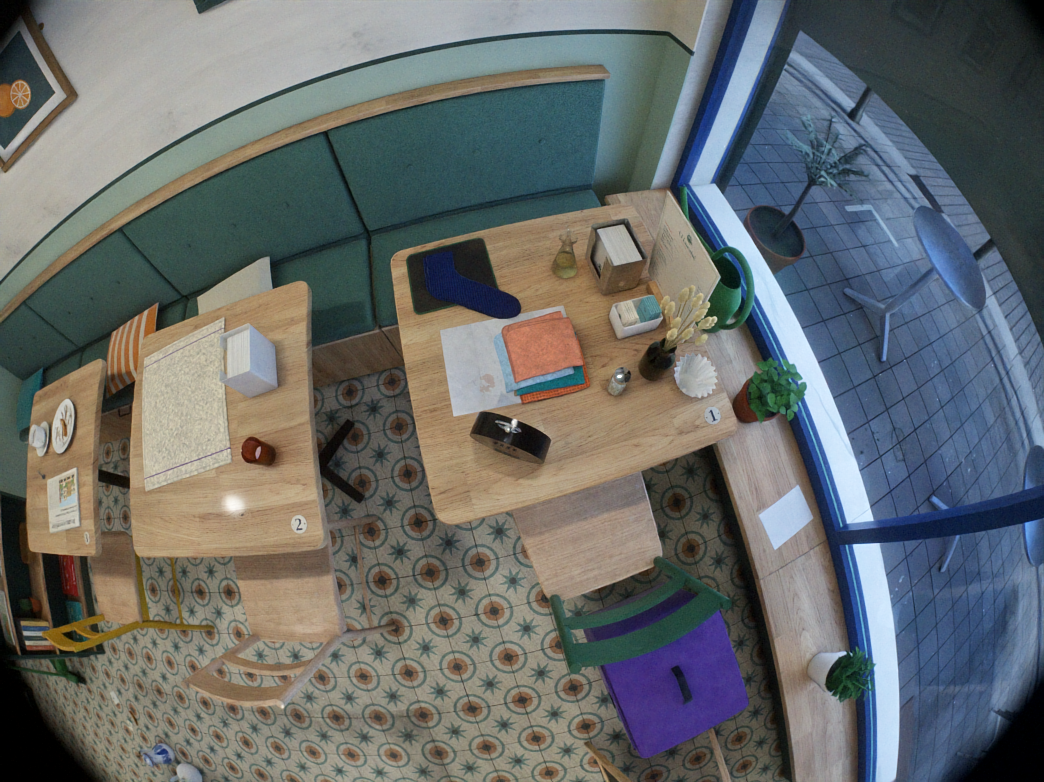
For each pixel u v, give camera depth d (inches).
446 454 32.10
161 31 19.56
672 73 41.89
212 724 36.27
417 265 39.41
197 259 45.63
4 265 24.59
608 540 39.53
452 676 46.65
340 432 60.47
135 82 22.30
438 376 34.82
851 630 31.20
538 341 34.71
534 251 40.25
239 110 32.93
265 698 20.44
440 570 53.68
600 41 39.09
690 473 59.64
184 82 26.19
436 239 54.36
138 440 30.99
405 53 35.10
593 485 31.18
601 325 36.92
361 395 64.55
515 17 34.34
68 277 34.41
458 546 55.23
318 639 33.80
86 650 31.94
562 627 29.31
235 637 45.67
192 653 42.53
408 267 39.32
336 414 63.10
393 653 47.74
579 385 34.10
